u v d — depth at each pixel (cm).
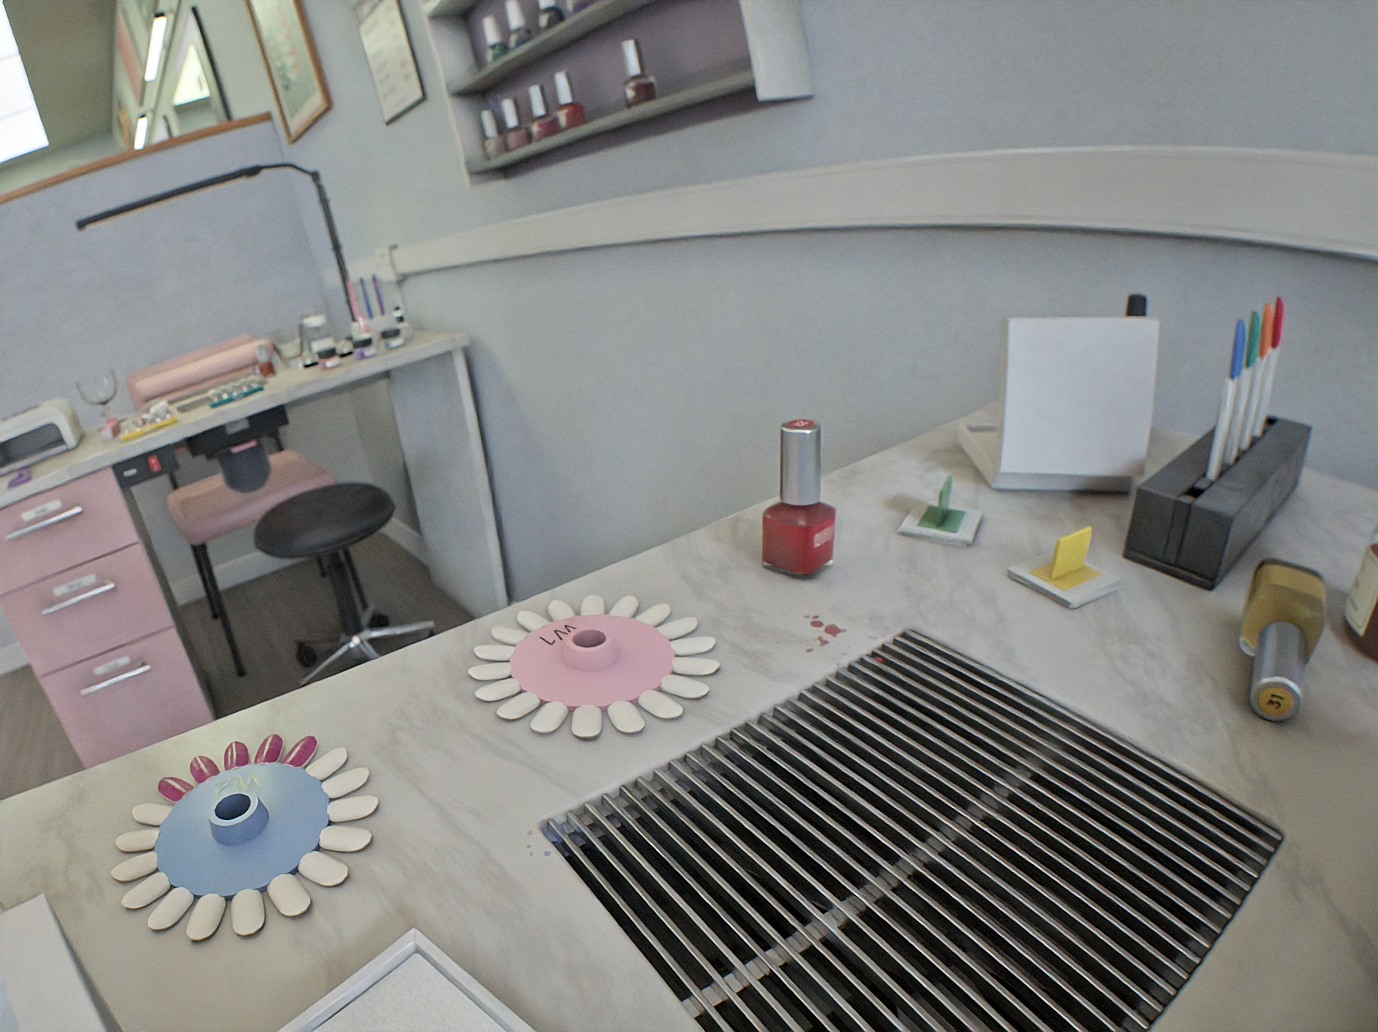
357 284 187.5
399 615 198.9
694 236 72.2
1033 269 36.9
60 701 148.9
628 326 91.4
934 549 29.2
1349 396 17.0
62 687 147.7
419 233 140.2
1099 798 15.4
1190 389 28.0
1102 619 20.7
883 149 44.9
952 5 32.2
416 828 26.0
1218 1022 8.6
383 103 126.8
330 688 36.3
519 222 102.0
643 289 85.1
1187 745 14.6
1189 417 28.7
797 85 47.7
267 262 212.3
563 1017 17.7
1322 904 8.3
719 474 85.4
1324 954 7.5
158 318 212.7
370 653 165.9
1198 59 18.1
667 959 18.0
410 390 168.5
